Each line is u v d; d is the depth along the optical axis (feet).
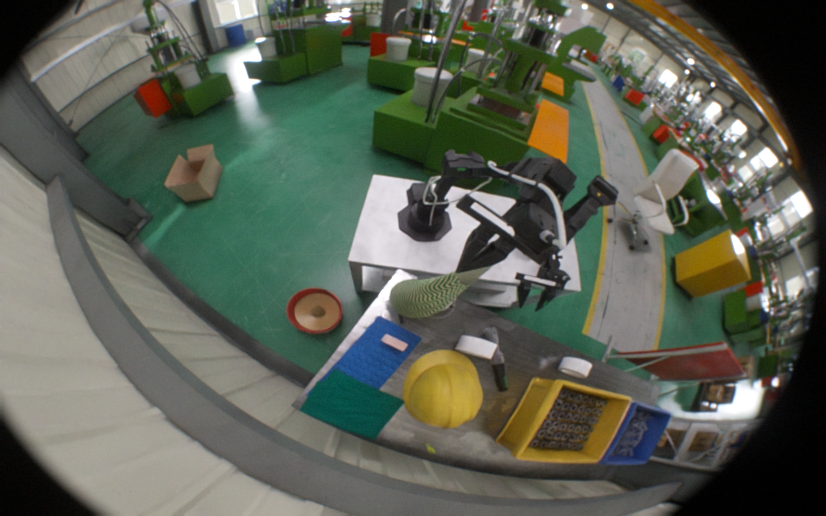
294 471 1.047
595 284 5.353
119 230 4.707
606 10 22.305
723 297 5.352
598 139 9.174
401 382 2.052
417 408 1.717
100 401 0.712
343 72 9.903
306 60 8.645
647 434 1.310
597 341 4.622
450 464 1.607
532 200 0.866
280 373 3.982
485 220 1.006
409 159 6.808
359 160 6.670
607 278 5.461
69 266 1.525
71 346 0.890
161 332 2.543
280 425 2.110
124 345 1.312
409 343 2.227
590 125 9.900
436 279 1.347
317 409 1.855
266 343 4.357
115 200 4.181
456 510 0.875
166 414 1.109
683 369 2.566
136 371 1.230
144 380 1.210
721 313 4.917
